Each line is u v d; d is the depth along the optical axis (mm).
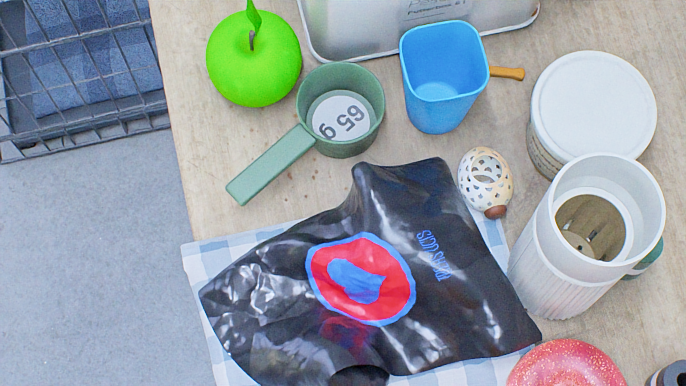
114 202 1606
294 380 848
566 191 787
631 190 768
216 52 877
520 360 859
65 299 1563
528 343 857
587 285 767
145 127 1640
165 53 955
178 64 952
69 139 1635
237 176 874
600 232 834
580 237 872
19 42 1664
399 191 853
